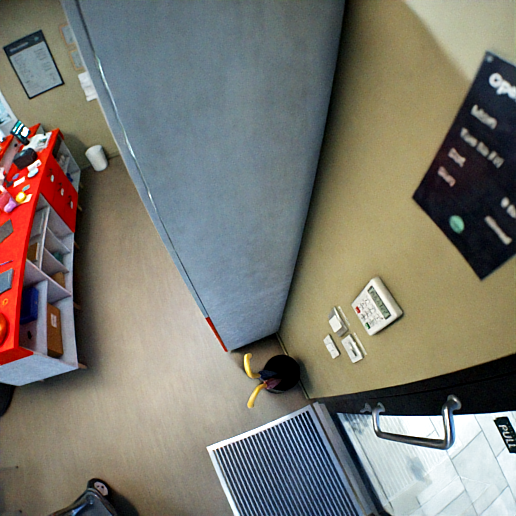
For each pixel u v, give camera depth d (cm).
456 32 17.9
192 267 73.6
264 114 42.9
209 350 186.7
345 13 30.4
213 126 41.2
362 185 47.2
